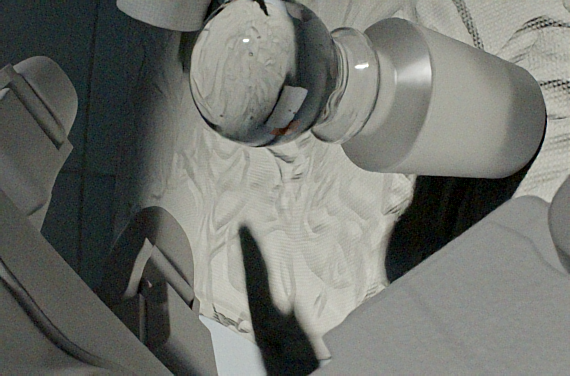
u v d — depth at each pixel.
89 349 0.061
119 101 0.550
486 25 0.135
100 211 0.527
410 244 0.152
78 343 0.060
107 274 0.151
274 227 0.213
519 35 0.126
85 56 0.537
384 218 0.162
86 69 0.537
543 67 0.120
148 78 0.365
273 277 0.211
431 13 0.152
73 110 0.152
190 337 0.131
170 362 0.122
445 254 0.051
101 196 0.530
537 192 0.119
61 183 0.512
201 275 0.266
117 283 0.144
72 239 0.511
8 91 0.112
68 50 0.529
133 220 0.176
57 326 0.058
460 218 0.138
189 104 0.299
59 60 0.524
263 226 0.220
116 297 0.139
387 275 0.158
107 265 0.156
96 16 0.547
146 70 0.371
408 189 0.155
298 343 0.193
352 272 0.172
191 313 0.141
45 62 0.150
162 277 0.160
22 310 0.056
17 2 0.508
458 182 0.139
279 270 0.207
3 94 0.110
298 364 0.194
